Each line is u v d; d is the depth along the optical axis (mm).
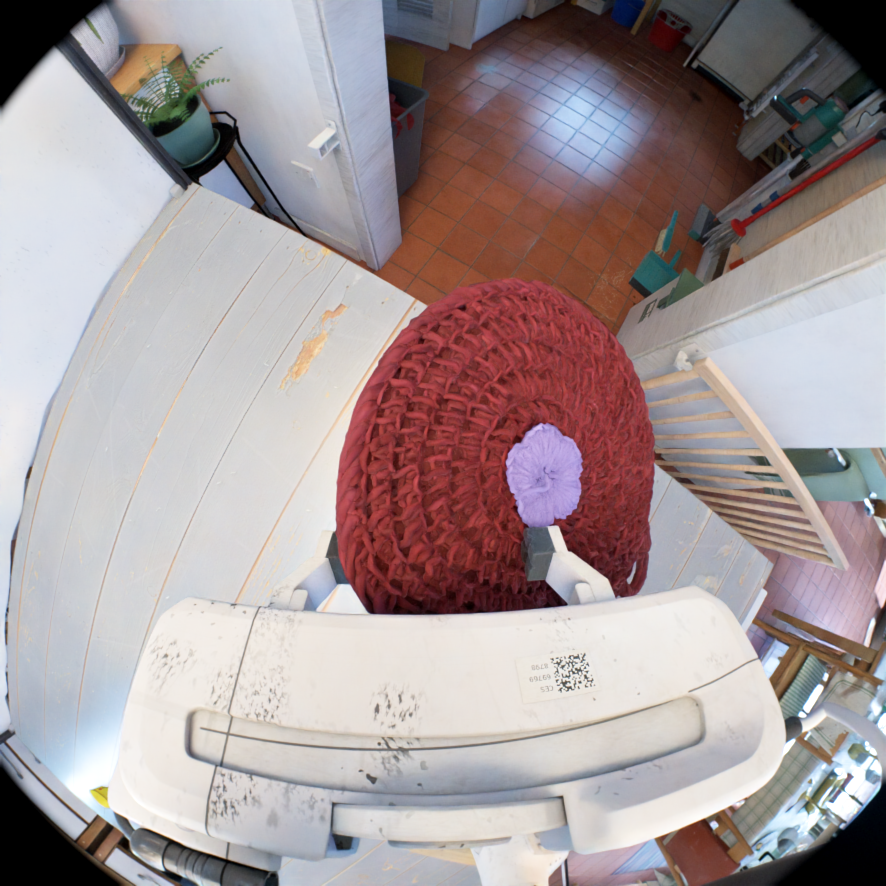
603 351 186
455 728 73
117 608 416
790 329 427
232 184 951
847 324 325
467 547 148
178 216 441
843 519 1484
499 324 155
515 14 1322
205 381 441
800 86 829
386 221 1084
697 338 612
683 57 1527
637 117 1444
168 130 469
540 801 52
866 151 441
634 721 71
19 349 307
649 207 1417
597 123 1419
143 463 430
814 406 511
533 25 1431
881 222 204
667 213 1425
